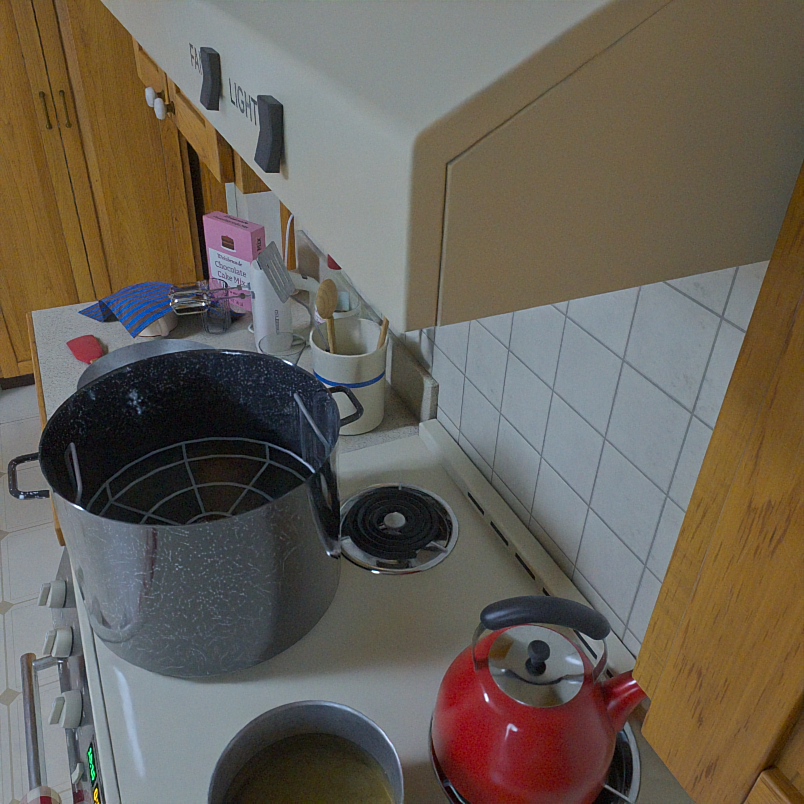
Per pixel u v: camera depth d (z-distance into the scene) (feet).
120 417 3.340
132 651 2.925
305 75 0.846
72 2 7.656
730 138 0.796
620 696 2.563
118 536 2.545
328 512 2.964
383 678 3.045
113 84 8.201
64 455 2.957
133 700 2.927
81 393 3.103
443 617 3.304
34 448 8.870
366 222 0.772
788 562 0.873
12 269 8.770
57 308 5.472
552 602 2.392
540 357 3.244
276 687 2.995
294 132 0.921
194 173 9.772
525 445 3.521
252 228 5.205
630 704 2.560
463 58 0.697
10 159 8.165
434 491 3.971
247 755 2.532
